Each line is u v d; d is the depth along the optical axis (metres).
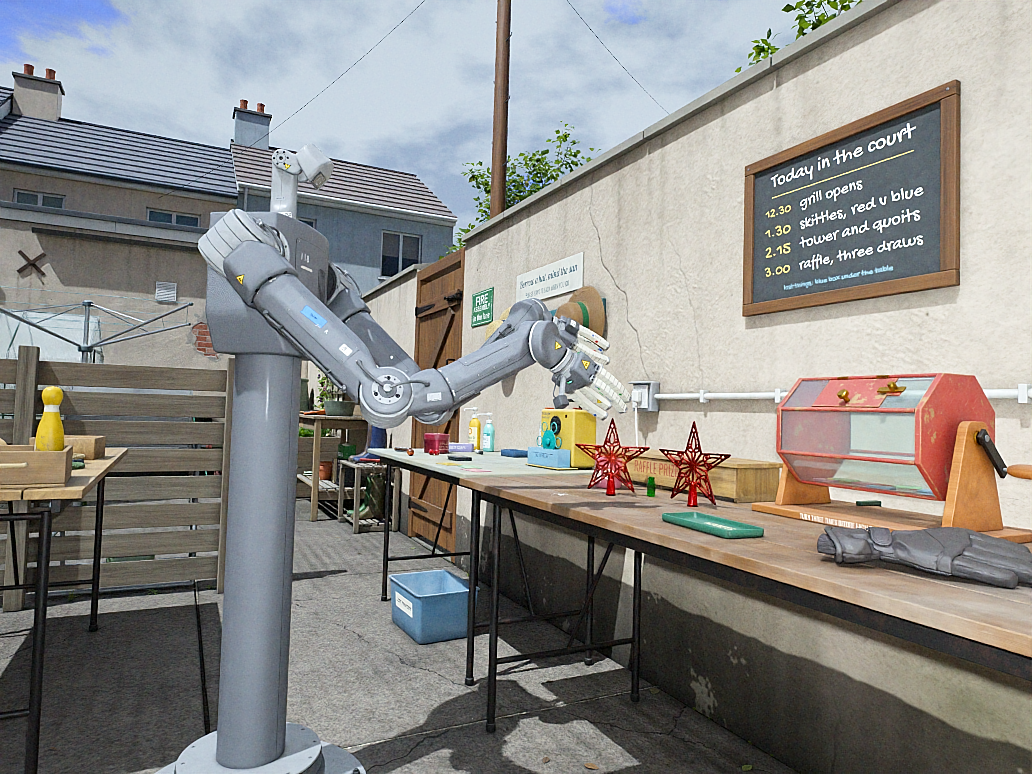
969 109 1.492
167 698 2.130
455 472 2.282
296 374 1.567
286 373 1.538
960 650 0.783
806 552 1.070
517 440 3.408
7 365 3.002
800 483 1.533
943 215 1.511
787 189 1.921
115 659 2.433
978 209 1.465
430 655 2.565
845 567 0.970
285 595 1.540
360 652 2.577
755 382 2.012
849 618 0.912
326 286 1.669
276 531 1.517
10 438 3.000
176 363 8.475
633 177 2.615
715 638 2.111
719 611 2.101
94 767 1.718
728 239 2.140
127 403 3.209
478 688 2.278
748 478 1.674
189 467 3.323
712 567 1.148
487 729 1.967
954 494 1.187
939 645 0.804
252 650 1.486
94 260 8.101
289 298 1.287
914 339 1.580
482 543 3.736
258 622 1.491
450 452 3.248
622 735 1.974
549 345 1.391
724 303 2.143
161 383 3.276
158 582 3.476
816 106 1.859
